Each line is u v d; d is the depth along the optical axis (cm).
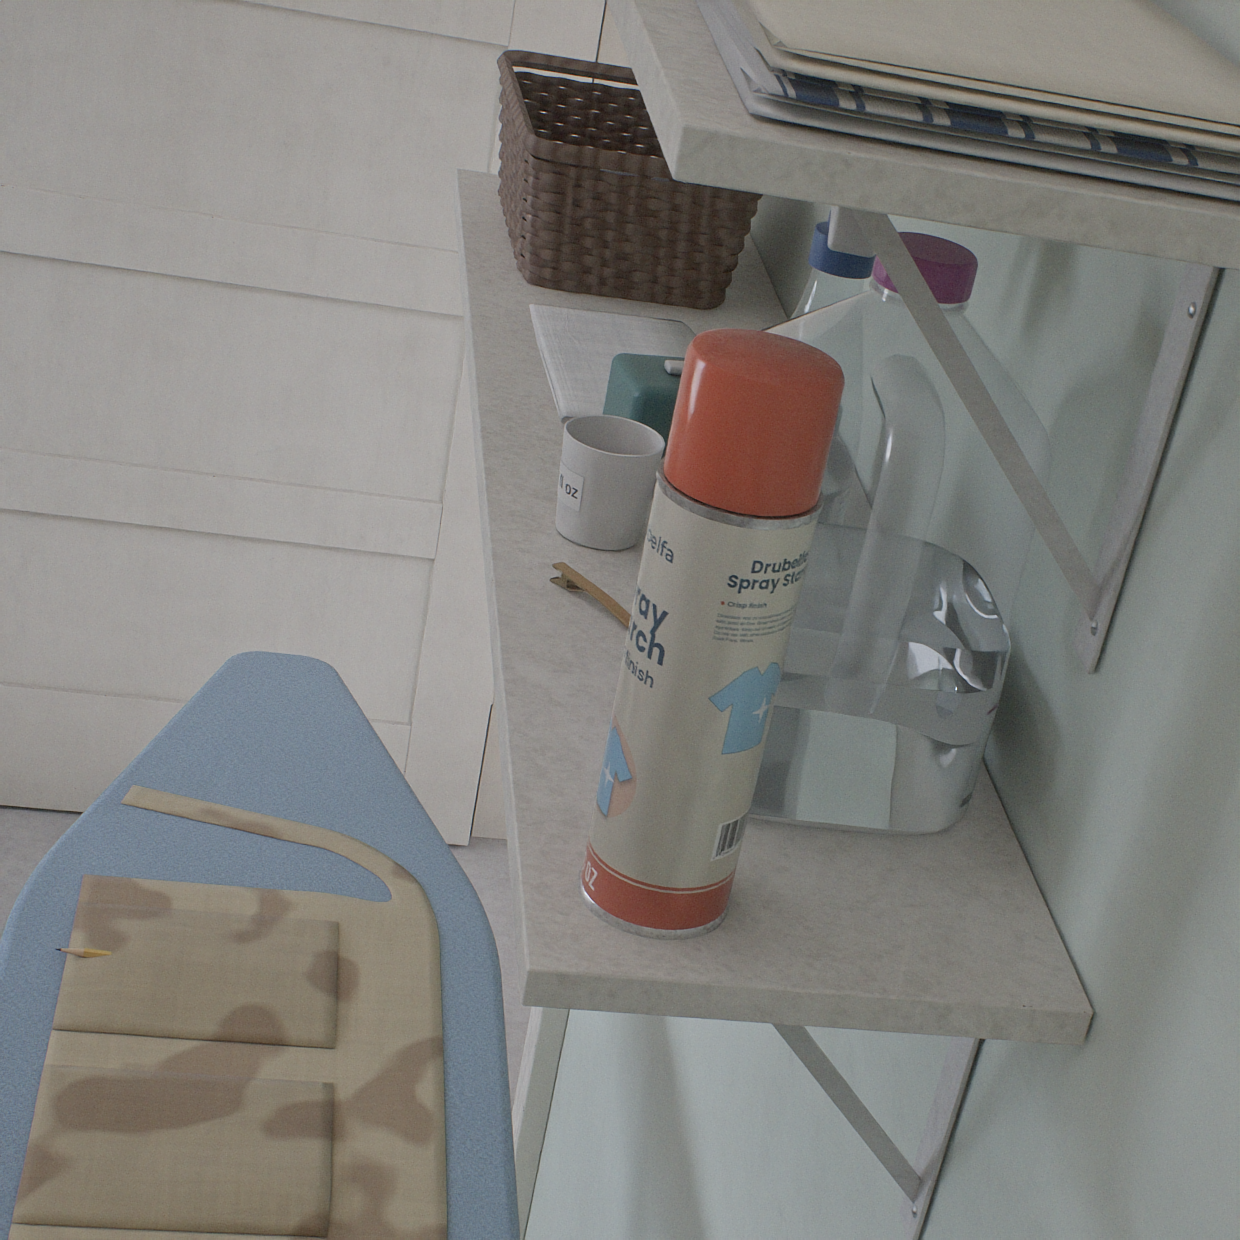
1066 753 100.0
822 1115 133.8
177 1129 151.3
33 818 335.8
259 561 322.5
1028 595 107.1
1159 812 89.1
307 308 304.4
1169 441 92.0
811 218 161.3
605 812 90.1
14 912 169.3
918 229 132.9
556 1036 237.2
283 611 327.2
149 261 296.8
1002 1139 103.0
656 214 157.2
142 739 333.3
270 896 177.2
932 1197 112.1
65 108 286.2
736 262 162.2
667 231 157.8
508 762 101.2
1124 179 75.9
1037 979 94.4
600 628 114.5
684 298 161.7
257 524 318.4
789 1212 139.1
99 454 310.6
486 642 333.7
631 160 154.0
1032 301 110.9
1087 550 100.0
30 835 331.8
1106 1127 91.2
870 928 95.2
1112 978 92.1
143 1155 148.4
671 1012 89.8
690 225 157.9
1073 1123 94.7
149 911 171.7
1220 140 75.6
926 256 94.0
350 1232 146.5
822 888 97.2
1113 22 89.1
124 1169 146.8
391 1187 151.0
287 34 285.6
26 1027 157.8
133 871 176.6
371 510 320.0
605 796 90.0
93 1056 156.4
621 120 177.5
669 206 156.9
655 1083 185.7
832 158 72.7
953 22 82.1
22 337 300.6
